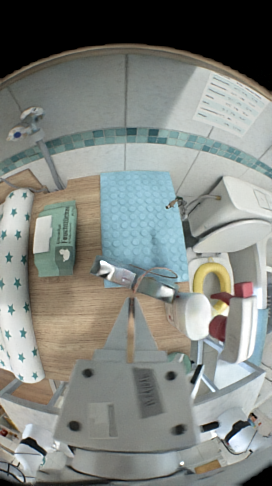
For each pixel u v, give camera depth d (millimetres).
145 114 166
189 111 139
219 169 320
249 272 811
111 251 354
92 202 363
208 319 225
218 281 932
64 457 570
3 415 856
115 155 299
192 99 102
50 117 137
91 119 171
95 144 251
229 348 124
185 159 306
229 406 347
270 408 490
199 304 226
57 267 327
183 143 245
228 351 125
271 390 661
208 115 134
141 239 356
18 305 295
